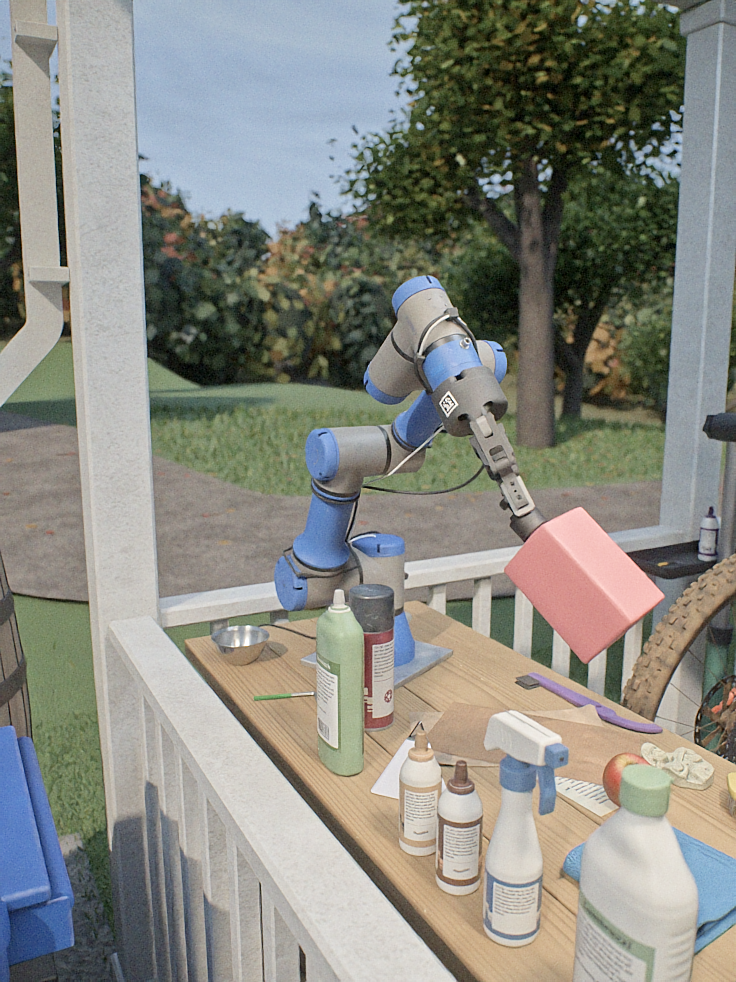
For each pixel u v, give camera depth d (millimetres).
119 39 1303
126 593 1459
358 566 1293
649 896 547
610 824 586
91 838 2297
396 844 878
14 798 943
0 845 851
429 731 1135
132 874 1552
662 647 1341
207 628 4046
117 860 1538
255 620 4168
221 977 1108
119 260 1361
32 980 1377
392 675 1145
